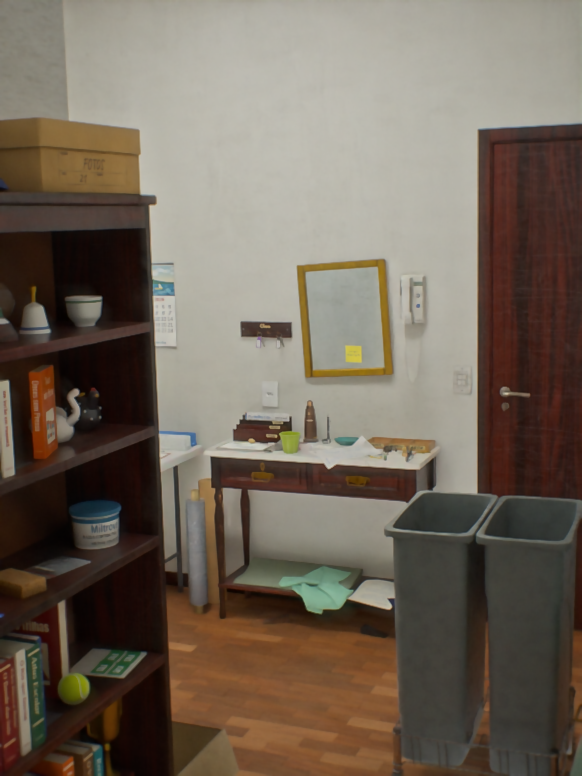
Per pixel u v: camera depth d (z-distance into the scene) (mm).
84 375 2535
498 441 4736
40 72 2498
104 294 2482
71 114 5298
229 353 5166
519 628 3197
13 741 2044
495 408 4720
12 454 2018
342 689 4207
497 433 4733
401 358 4846
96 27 5175
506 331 4651
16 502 2422
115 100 5195
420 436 4866
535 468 4692
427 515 3717
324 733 3849
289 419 5053
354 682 4267
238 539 5299
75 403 2303
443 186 4659
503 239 4597
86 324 2377
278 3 4815
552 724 3228
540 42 4419
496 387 4704
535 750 3251
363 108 4741
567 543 3098
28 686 2088
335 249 4887
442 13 4551
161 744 2609
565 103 4418
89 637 2643
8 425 2004
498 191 4575
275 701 4116
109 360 2503
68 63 5262
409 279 4725
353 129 4772
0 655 2055
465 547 3233
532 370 4634
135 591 2571
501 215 4586
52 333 2238
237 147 4993
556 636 3180
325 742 3782
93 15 5172
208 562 5158
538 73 4440
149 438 2494
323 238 4900
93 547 2424
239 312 5114
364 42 4695
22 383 2427
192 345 5235
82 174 2164
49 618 2311
